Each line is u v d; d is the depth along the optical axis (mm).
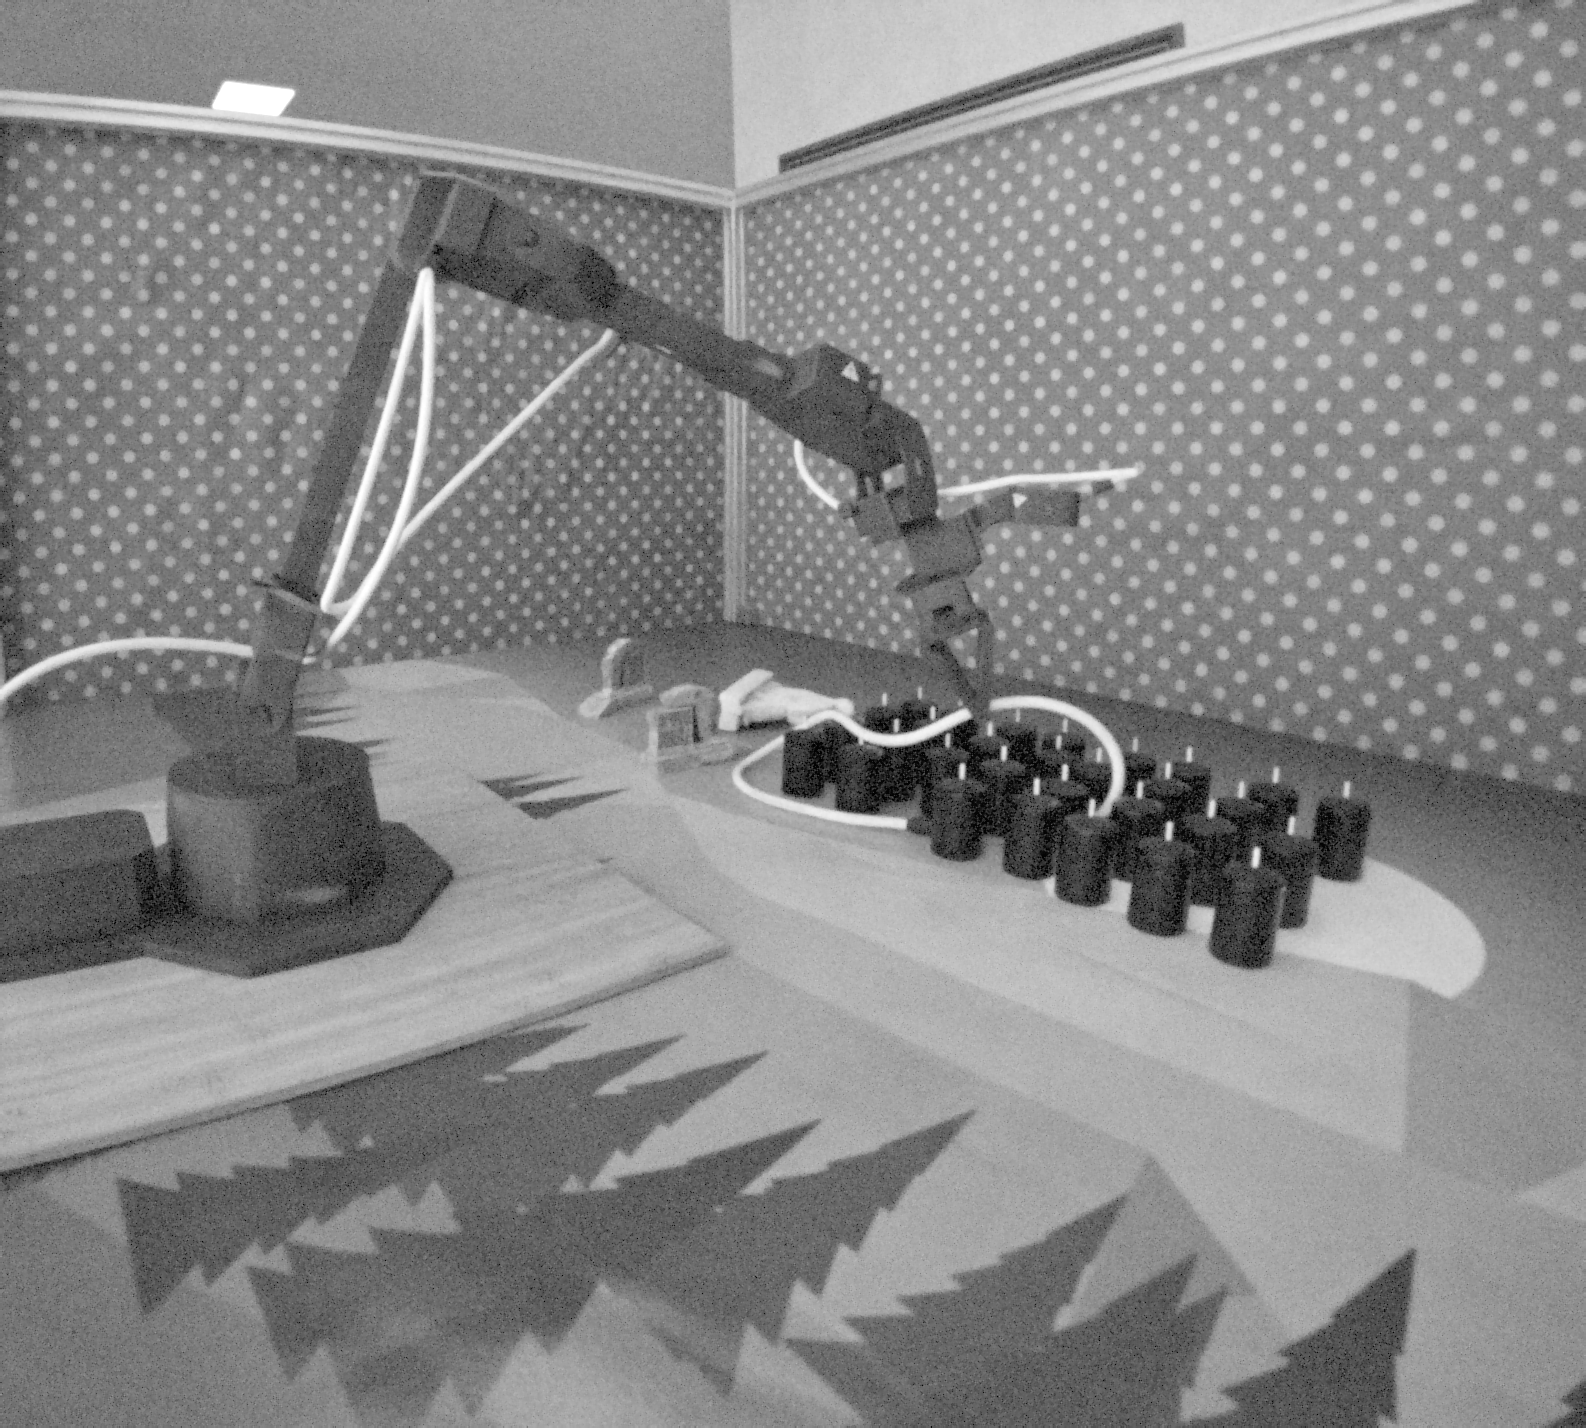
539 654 1295
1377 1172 278
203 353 1086
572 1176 327
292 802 497
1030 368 1050
